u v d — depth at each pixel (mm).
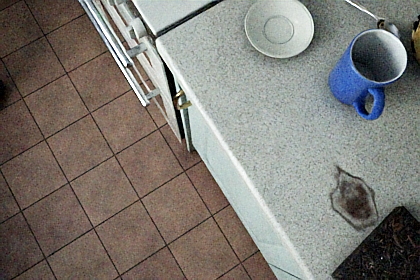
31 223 1418
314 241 541
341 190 557
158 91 1022
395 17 623
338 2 628
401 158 570
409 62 606
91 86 1544
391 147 574
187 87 591
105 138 1497
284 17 611
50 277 1377
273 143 572
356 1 629
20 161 1470
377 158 570
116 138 1497
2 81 1483
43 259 1390
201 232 1423
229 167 877
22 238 1406
